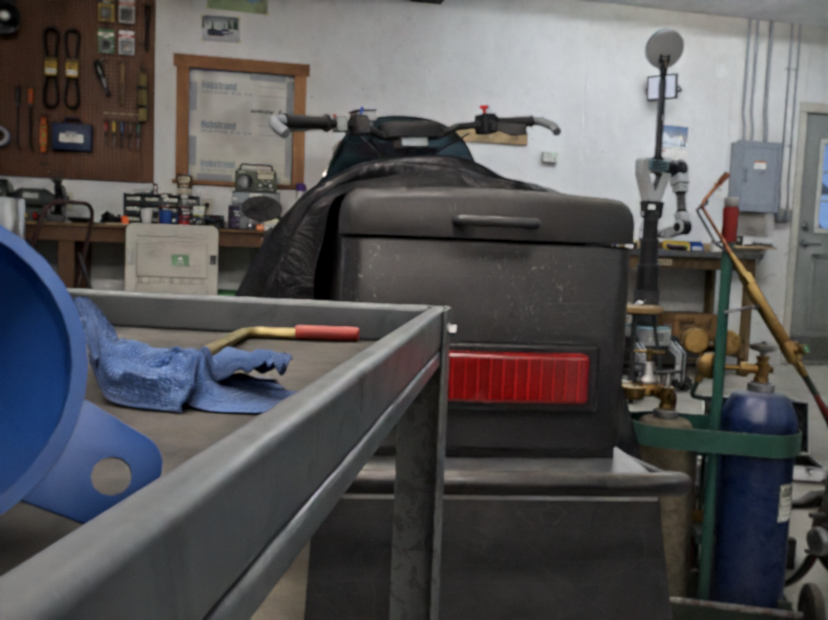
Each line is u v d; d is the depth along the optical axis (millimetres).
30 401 196
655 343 4760
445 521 904
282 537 197
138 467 185
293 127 1963
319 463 227
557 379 942
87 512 177
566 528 916
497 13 5795
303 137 5568
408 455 595
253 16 5440
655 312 4635
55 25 5164
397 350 360
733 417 1850
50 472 177
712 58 6185
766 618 1822
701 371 1892
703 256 5637
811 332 6602
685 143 6201
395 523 601
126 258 4808
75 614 103
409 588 604
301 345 534
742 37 6222
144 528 124
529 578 898
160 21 5319
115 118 5292
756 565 1834
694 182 6250
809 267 6541
